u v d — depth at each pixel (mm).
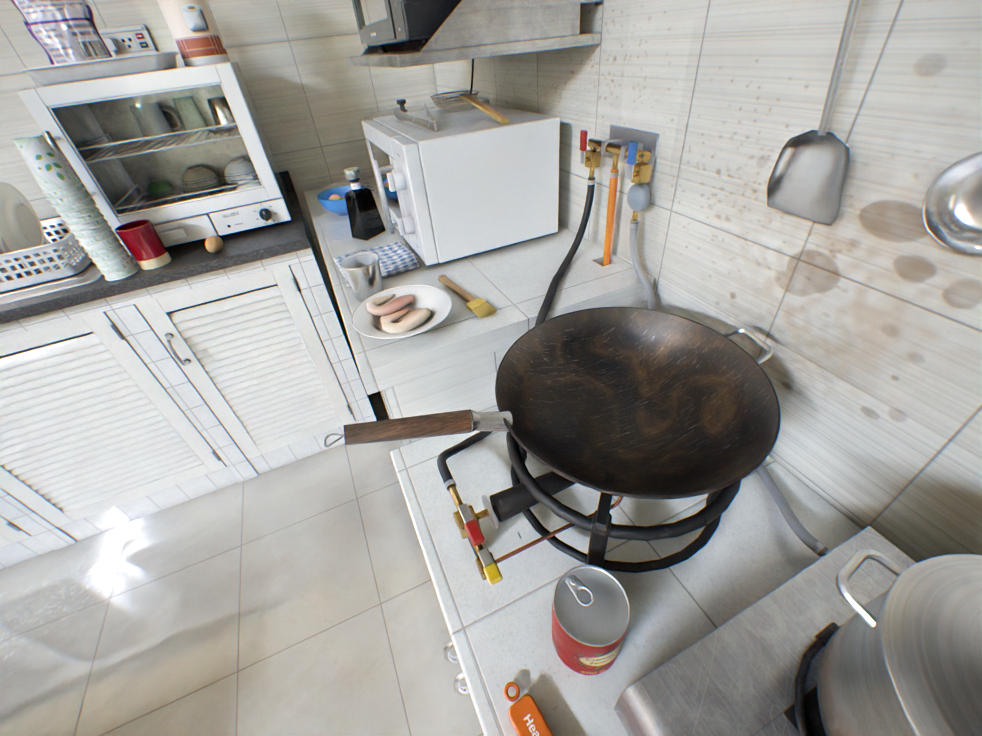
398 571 1271
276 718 1006
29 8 891
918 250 449
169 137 1228
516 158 893
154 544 1408
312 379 1482
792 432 671
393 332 724
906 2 393
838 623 436
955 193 388
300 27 1364
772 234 596
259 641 1146
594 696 484
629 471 543
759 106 553
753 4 517
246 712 1019
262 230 1262
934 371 471
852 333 540
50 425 1191
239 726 998
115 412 1249
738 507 654
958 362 448
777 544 603
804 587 467
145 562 1358
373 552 1325
